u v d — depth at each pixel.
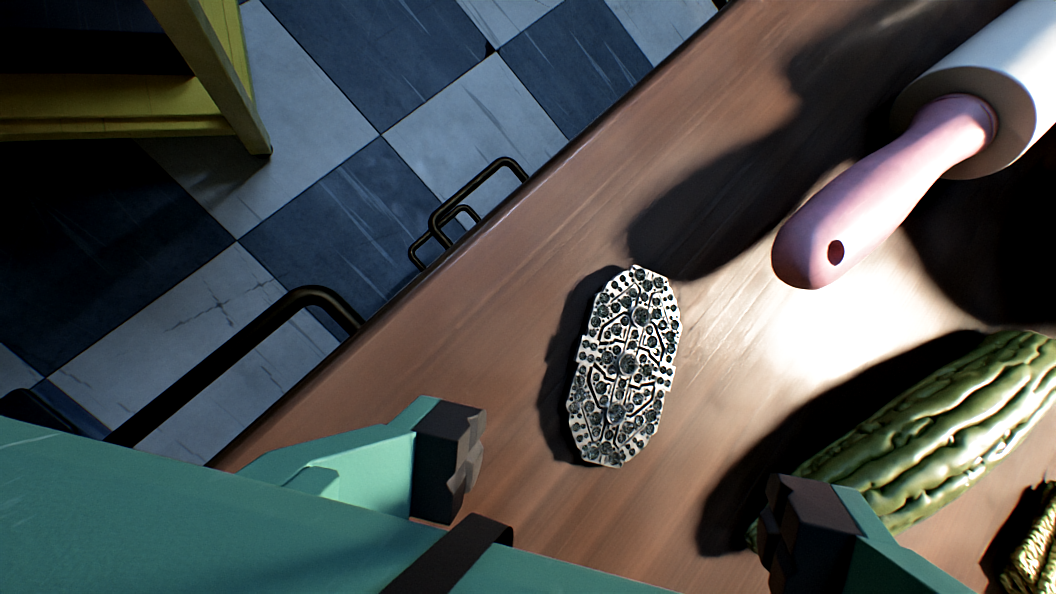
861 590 0.074
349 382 0.136
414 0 0.917
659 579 0.167
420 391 0.143
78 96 0.599
